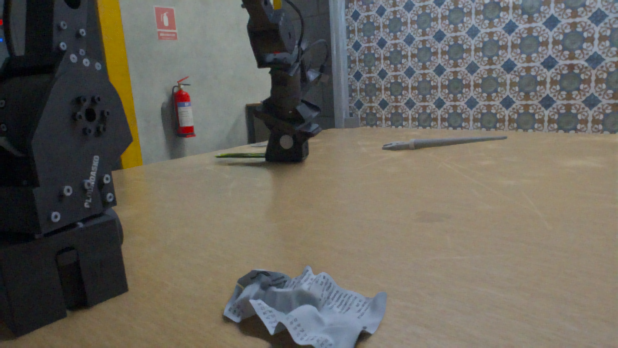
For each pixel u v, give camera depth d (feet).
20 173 1.165
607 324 0.885
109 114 1.137
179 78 11.903
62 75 1.013
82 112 1.070
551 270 1.141
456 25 3.976
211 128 12.893
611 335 0.848
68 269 1.063
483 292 1.050
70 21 1.120
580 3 3.311
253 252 1.395
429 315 0.964
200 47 12.317
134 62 10.878
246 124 13.925
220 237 1.554
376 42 4.566
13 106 1.027
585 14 3.305
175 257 1.392
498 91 3.853
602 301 0.974
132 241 1.567
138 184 2.549
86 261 1.073
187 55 12.021
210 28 12.509
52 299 1.020
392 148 3.195
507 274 1.135
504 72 3.786
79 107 1.061
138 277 1.256
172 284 1.197
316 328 0.929
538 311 0.951
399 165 2.641
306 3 5.496
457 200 1.833
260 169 2.782
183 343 0.913
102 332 0.973
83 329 0.990
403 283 1.122
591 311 0.937
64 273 1.057
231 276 1.227
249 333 0.936
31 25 1.097
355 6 4.643
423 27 4.190
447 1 3.984
